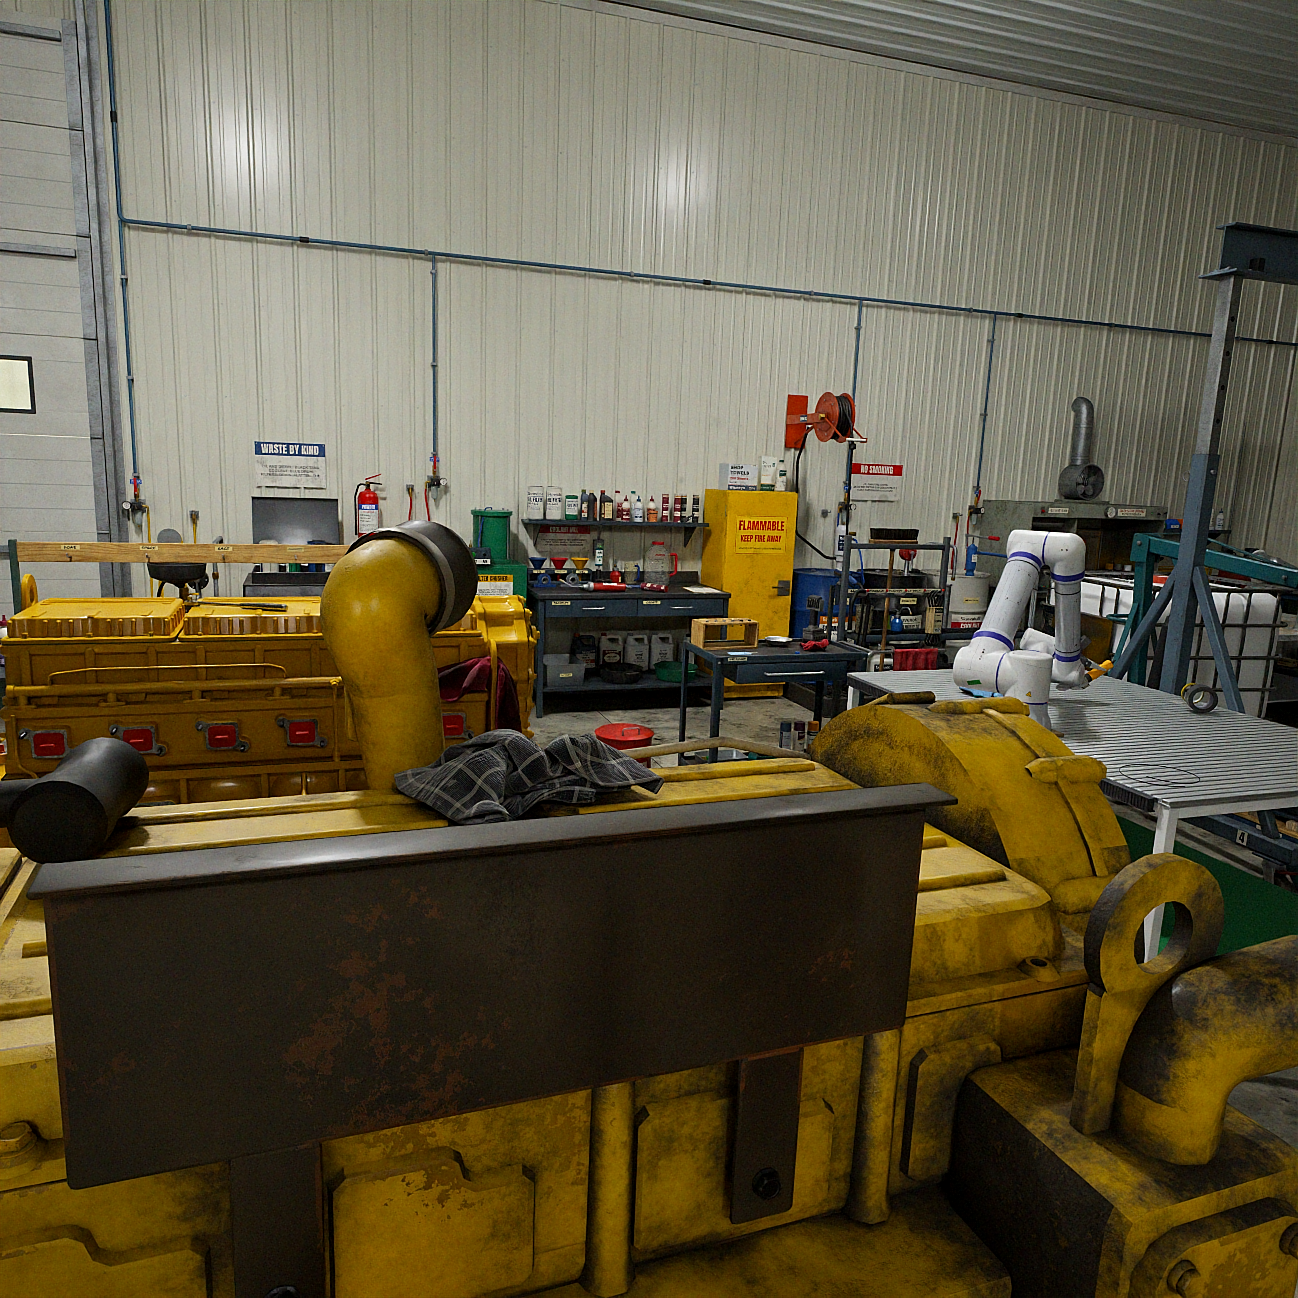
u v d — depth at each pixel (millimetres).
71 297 6199
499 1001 479
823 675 5113
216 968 428
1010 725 891
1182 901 549
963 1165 616
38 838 638
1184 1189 520
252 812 772
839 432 7354
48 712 2454
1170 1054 533
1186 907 551
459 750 888
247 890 426
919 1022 609
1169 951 565
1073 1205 531
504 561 7068
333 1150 487
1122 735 3699
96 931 408
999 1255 588
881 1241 599
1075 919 785
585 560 7477
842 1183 612
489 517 6974
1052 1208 545
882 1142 603
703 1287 560
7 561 6367
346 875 440
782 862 523
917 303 8096
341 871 439
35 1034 475
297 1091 452
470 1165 516
